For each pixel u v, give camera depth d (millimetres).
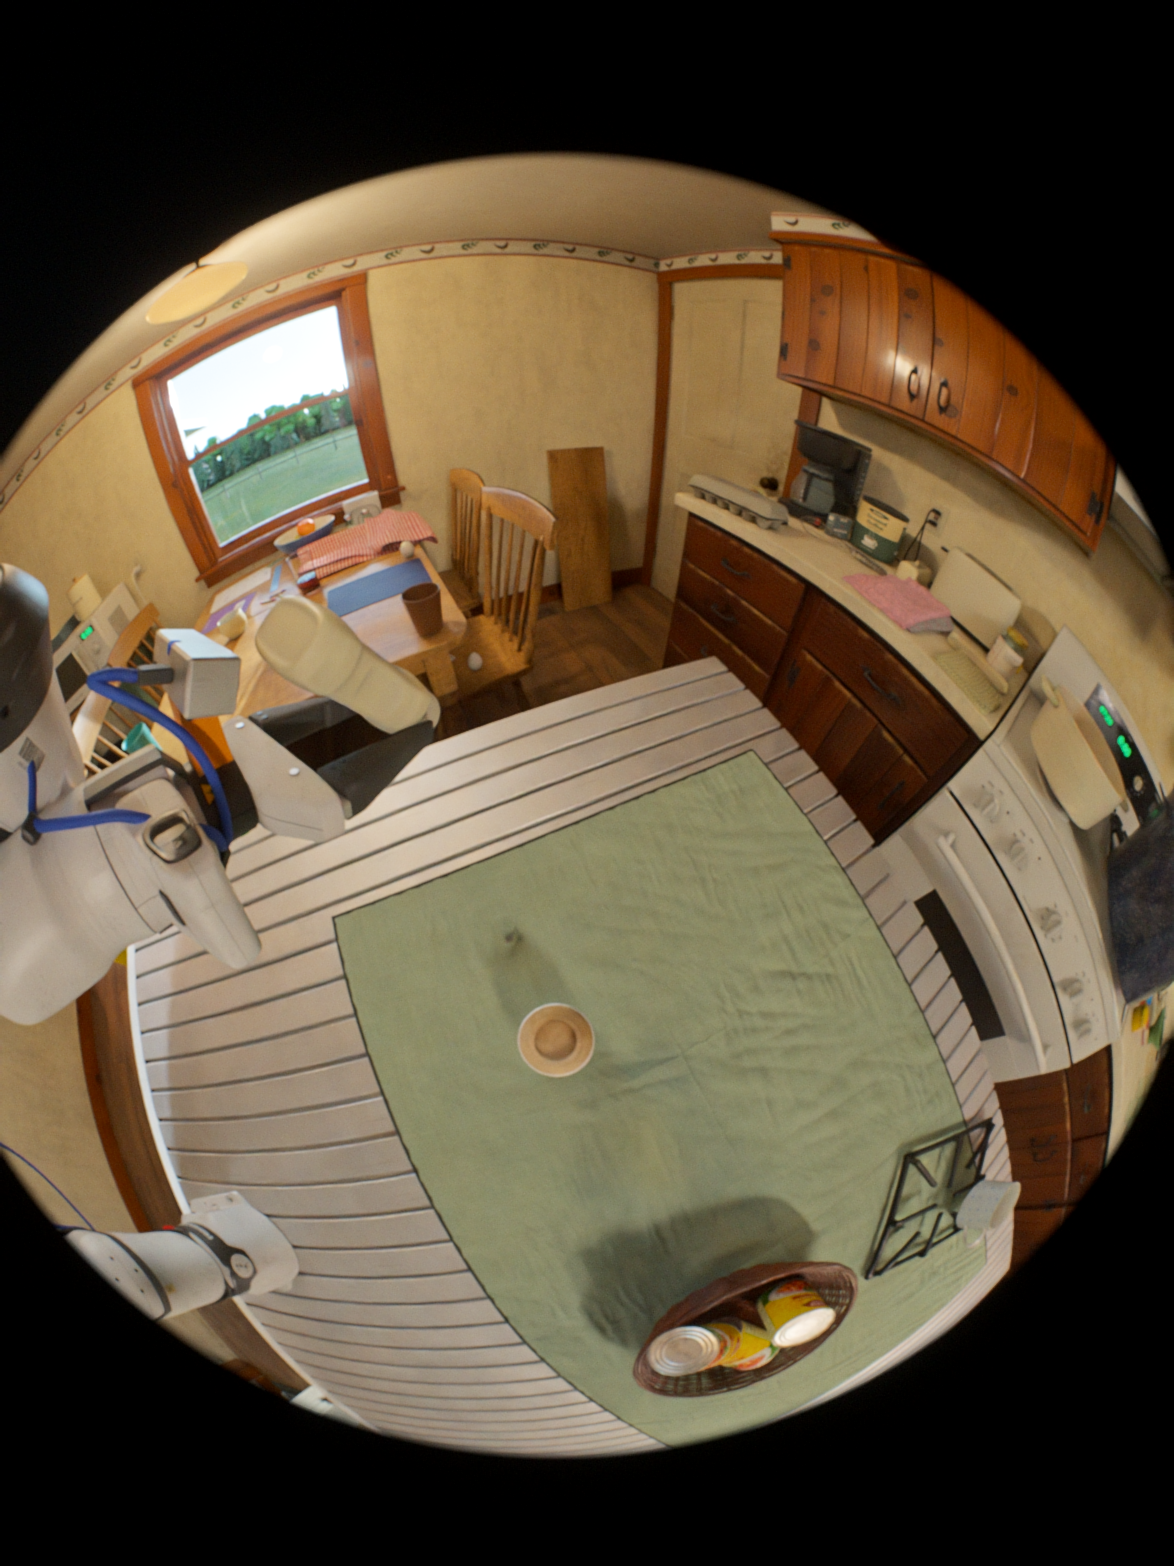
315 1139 337
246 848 574
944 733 560
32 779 68
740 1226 268
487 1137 359
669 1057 405
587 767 627
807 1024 407
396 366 839
